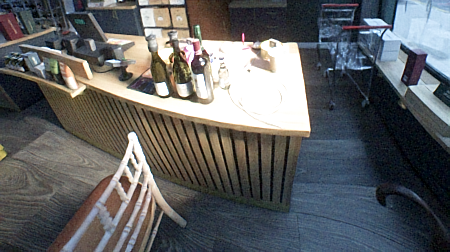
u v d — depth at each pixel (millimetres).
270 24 2437
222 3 2534
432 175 804
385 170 950
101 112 918
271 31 2461
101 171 1033
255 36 2538
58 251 505
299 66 942
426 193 838
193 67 666
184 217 810
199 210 844
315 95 1843
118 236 505
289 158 632
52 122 1430
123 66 896
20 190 982
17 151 1201
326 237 716
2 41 1530
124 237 421
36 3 4172
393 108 1185
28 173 1054
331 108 1567
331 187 915
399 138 1043
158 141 840
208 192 932
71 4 4173
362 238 711
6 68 1003
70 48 1159
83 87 825
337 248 689
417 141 893
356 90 1806
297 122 591
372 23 1797
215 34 2702
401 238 715
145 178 564
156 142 831
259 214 818
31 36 1678
